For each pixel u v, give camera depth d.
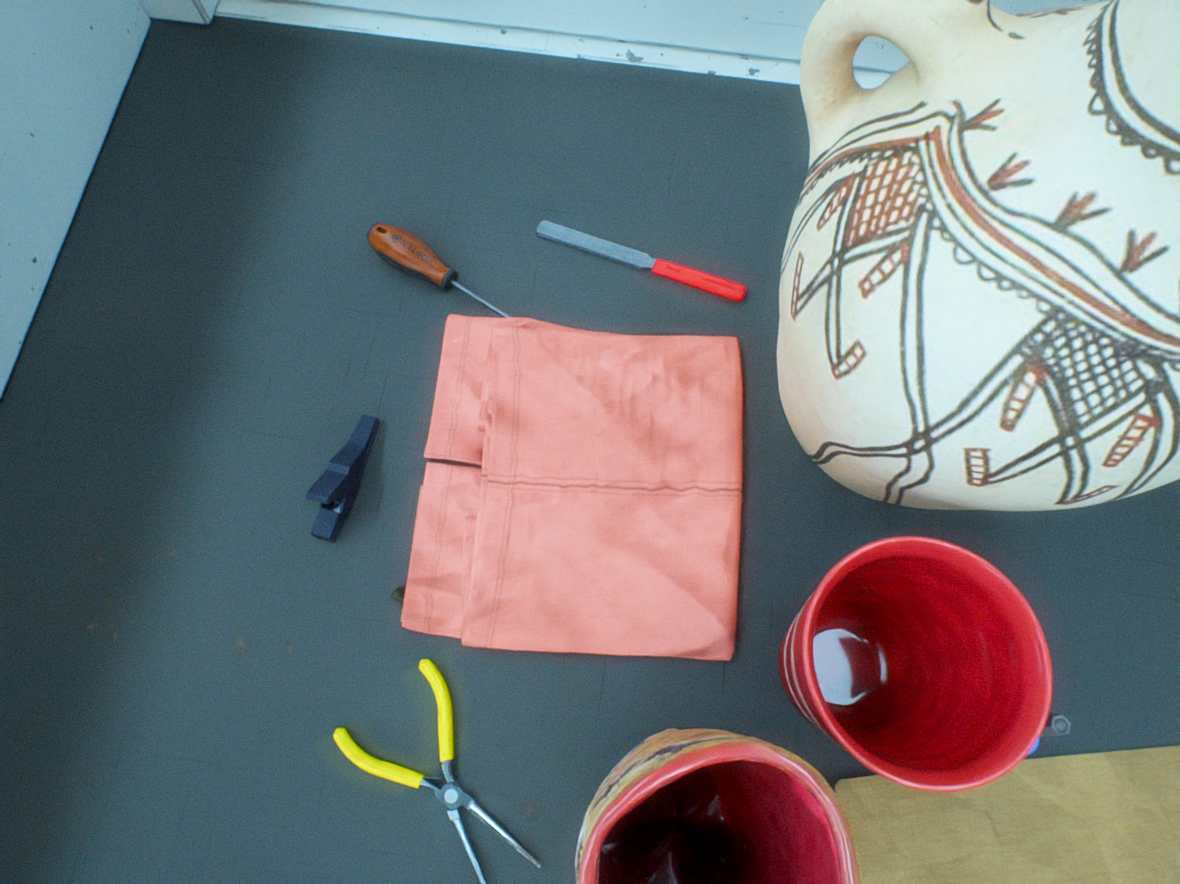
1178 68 0.240
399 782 0.464
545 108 0.622
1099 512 0.522
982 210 0.295
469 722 0.479
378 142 0.611
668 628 0.486
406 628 0.496
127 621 0.497
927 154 0.314
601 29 0.628
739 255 0.581
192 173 0.601
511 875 0.454
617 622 0.488
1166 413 0.299
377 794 0.467
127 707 0.481
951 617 0.414
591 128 0.616
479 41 0.642
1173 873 0.454
